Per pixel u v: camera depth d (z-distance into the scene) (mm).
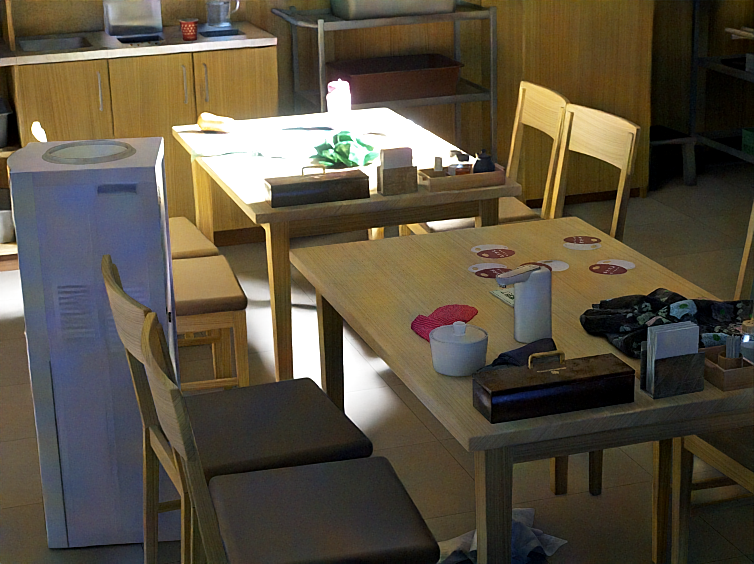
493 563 2685
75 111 5851
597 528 3766
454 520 3830
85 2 6264
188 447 2606
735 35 5815
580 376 2619
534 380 2607
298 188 4004
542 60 6438
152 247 3520
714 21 7188
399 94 6364
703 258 5899
